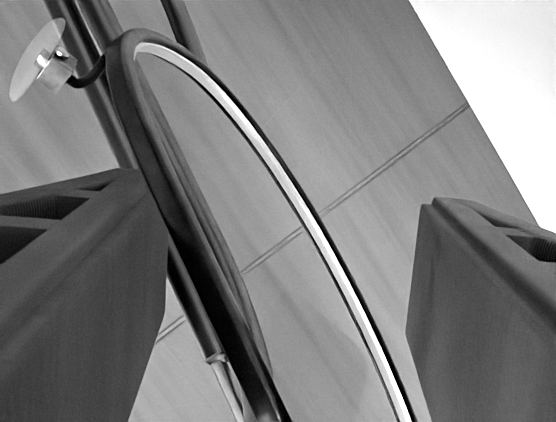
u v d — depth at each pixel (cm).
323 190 28.2
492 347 6.2
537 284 5.9
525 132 19.0
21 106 23.6
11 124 23.4
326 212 28.3
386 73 30.1
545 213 19.8
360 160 29.1
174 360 25.0
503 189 32.2
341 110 28.9
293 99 28.0
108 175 8.7
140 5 25.7
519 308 5.7
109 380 6.4
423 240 9.2
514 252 6.9
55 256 5.3
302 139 28.0
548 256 7.7
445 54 19.0
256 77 27.4
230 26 27.2
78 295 5.1
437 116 31.0
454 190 31.0
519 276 6.2
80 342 5.3
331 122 28.7
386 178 29.6
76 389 5.3
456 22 18.4
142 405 24.4
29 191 7.4
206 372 25.5
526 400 5.3
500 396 5.9
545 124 18.6
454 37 18.7
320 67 28.7
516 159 19.5
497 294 6.2
